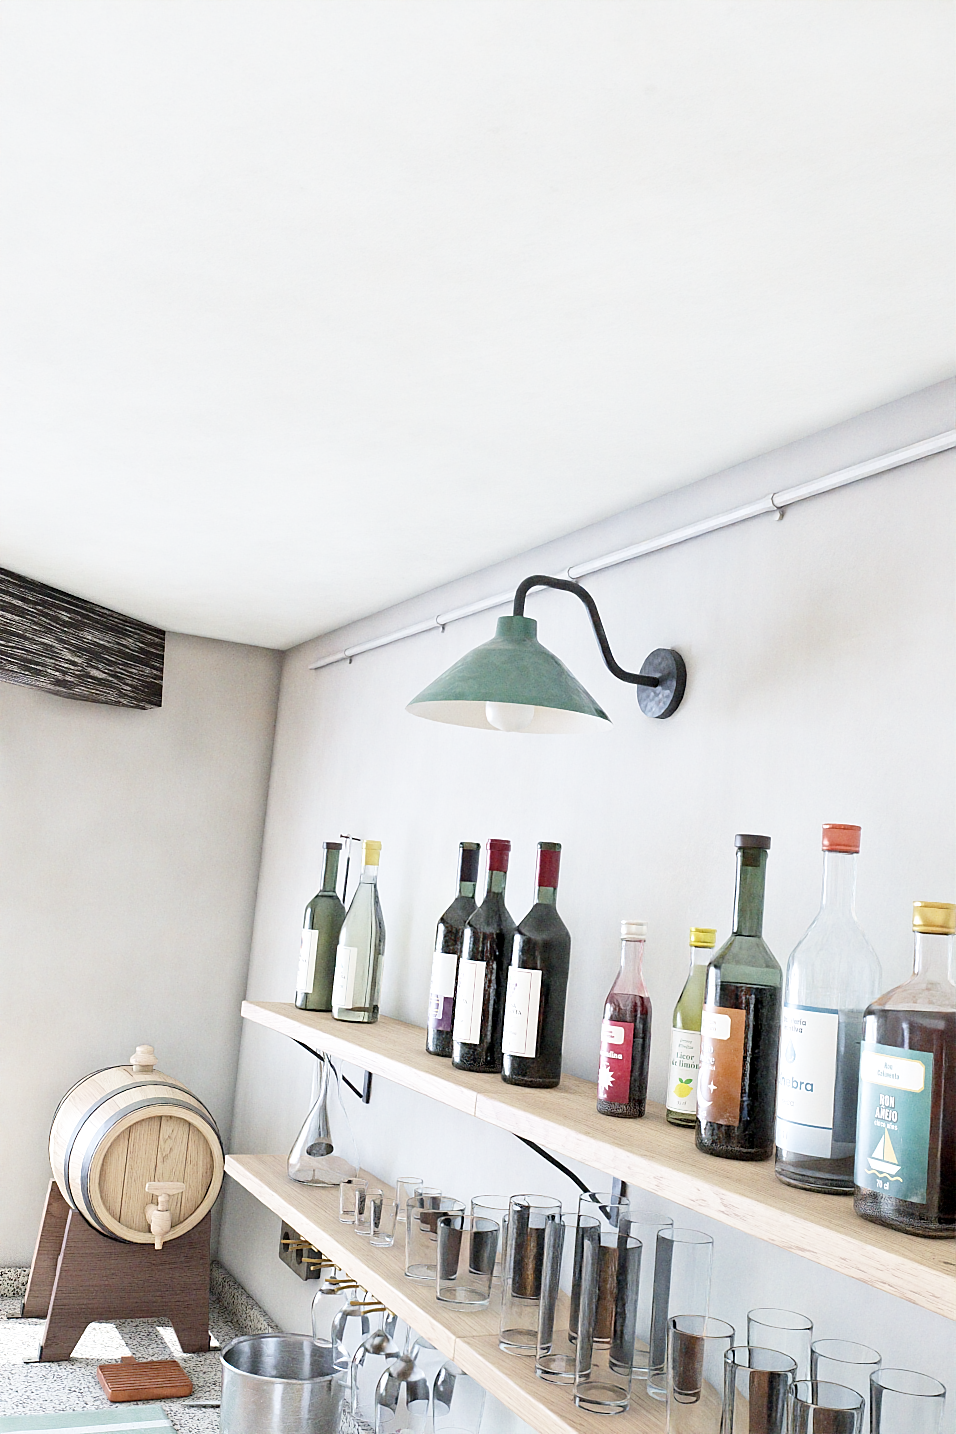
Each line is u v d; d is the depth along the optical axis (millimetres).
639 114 901
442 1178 2015
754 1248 1355
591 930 1731
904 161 926
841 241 1044
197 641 3066
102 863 2925
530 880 1899
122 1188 2430
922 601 1273
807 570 1437
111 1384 2271
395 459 1679
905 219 1002
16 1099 2801
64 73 910
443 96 900
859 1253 931
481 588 2194
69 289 1260
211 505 1964
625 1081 1400
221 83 907
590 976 1717
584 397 1417
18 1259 2774
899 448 1332
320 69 882
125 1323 2645
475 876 1839
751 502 1547
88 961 2893
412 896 2269
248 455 1715
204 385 1480
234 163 1009
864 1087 1018
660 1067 1549
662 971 1574
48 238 1159
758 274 1111
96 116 961
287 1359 2125
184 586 2544
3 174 1054
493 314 1234
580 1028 1721
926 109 865
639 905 1638
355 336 1312
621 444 1551
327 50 861
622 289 1161
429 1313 1527
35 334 1376
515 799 1977
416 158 981
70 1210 2454
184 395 1517
